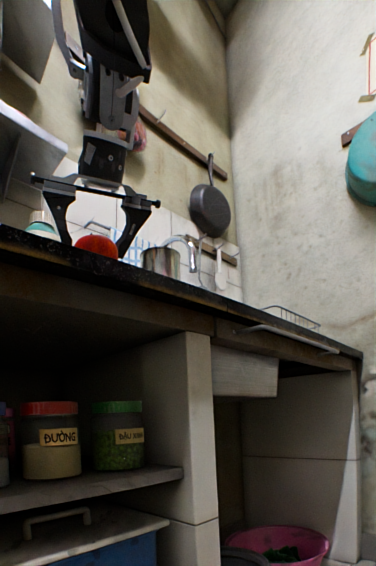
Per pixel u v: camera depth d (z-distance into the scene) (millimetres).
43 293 367
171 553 580
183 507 555
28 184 806
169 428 575
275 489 1370
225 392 726
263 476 1410
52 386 870
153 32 1200
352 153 1041
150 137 1162
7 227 309
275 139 1395
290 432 1322
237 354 755
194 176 1346
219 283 1341
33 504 365
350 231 1187
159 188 1189
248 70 1492
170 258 544
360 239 1163
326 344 912
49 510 598
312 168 1278
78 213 924
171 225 1218
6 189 735
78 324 468
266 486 1400
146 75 311
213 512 571
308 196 1298
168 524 539
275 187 1405
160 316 504
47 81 872
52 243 346
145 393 621
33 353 632
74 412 481
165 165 1217
